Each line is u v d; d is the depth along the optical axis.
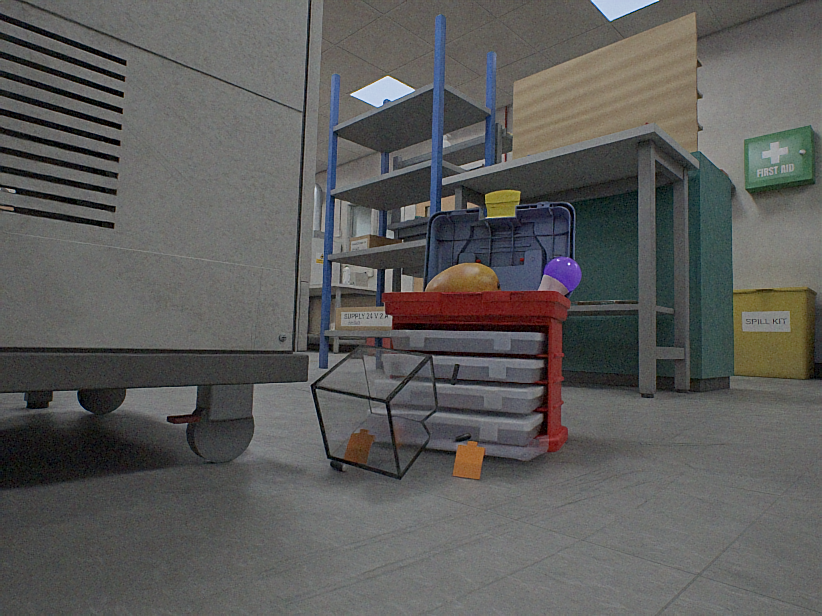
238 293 0.576
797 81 3.604
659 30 2.085
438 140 2.250
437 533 0.403
